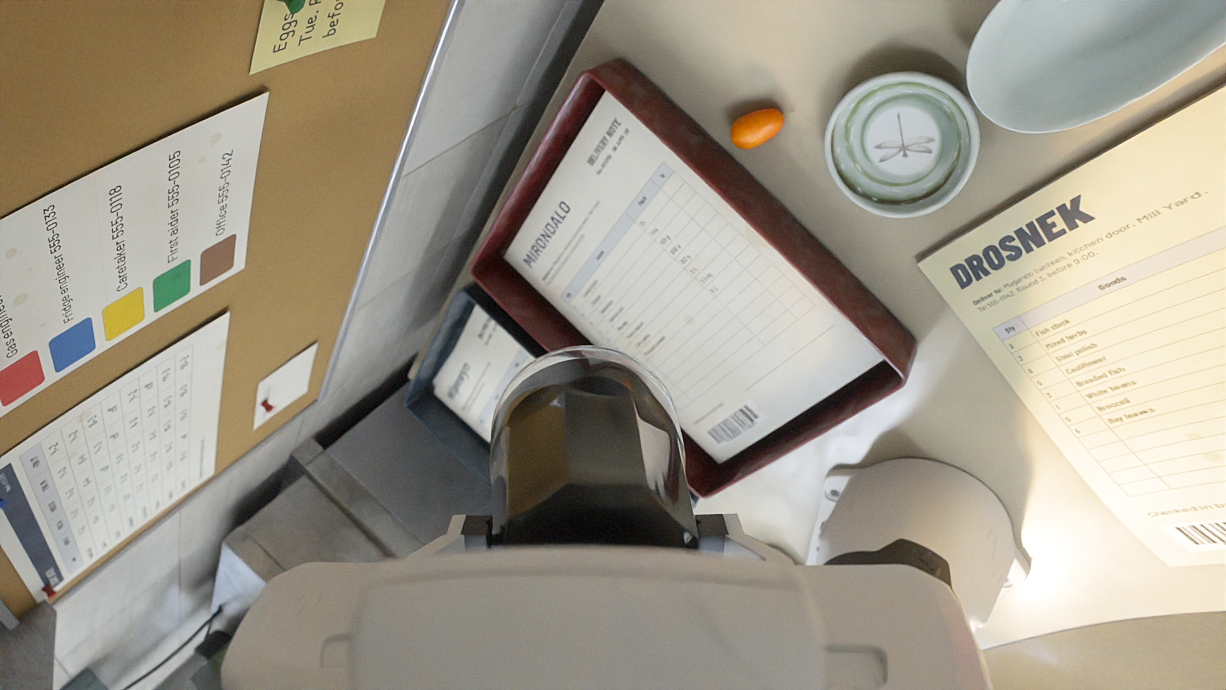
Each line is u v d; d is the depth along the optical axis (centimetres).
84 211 35.2
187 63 33.1
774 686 9.5
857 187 50.7
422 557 11.5
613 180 62.7
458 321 87.0
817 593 20.6
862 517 62.0
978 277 49.8
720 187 54.2
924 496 60.0
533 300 76.9
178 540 97.4
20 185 30.8
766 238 54.0
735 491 78.3
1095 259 45.0
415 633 10.3
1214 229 42.1
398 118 53.2
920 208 48.3
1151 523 52.5
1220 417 46.9
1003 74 40.4
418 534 108.0
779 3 47.7
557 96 63.0
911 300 54.8
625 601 9.9
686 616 9.7
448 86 59.2
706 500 81.9
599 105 59.2
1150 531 52.9
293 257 57.2
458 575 10.8
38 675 67.3
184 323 51.8
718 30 51.4
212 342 56.7
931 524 58.3
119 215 37.5
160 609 118.9
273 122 42.1
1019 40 40.4
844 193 50.9
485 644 10.1
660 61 55.6
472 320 86.1
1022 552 61.0
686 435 76.7
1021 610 64.4
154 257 42.8
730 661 9.5
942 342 55.1
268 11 34.3
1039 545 59.5
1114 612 59.0
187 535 98.9
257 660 19.3
